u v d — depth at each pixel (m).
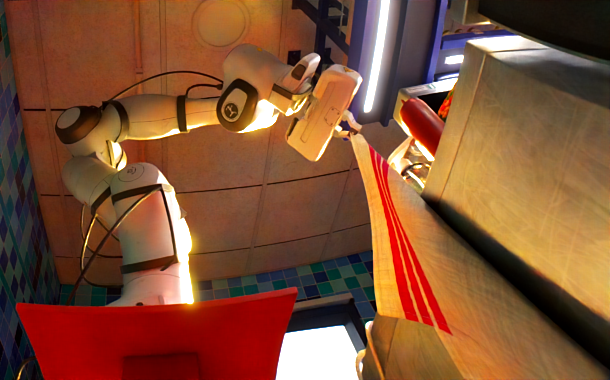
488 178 0.387
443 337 0.459
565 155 0.320
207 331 0.439
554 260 0.341
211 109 1.038
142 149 2.317
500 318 0.344
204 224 2.548
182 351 0.455
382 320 0.572
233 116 0.875
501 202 0.374
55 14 2.137
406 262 0.512
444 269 0.396
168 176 2.423
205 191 2.467
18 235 1.968
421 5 1.453
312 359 3.481
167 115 1.011
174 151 2.370
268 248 2.646
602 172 0.304
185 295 0.572
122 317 0.425
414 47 1.504
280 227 2.583
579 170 0.314
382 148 2.413
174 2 2.121
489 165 0.386
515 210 0.361
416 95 1.373
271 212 2.534
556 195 0.330
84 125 1.020
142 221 0.703
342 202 2.535
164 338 0.443
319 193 2.500
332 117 0.777
